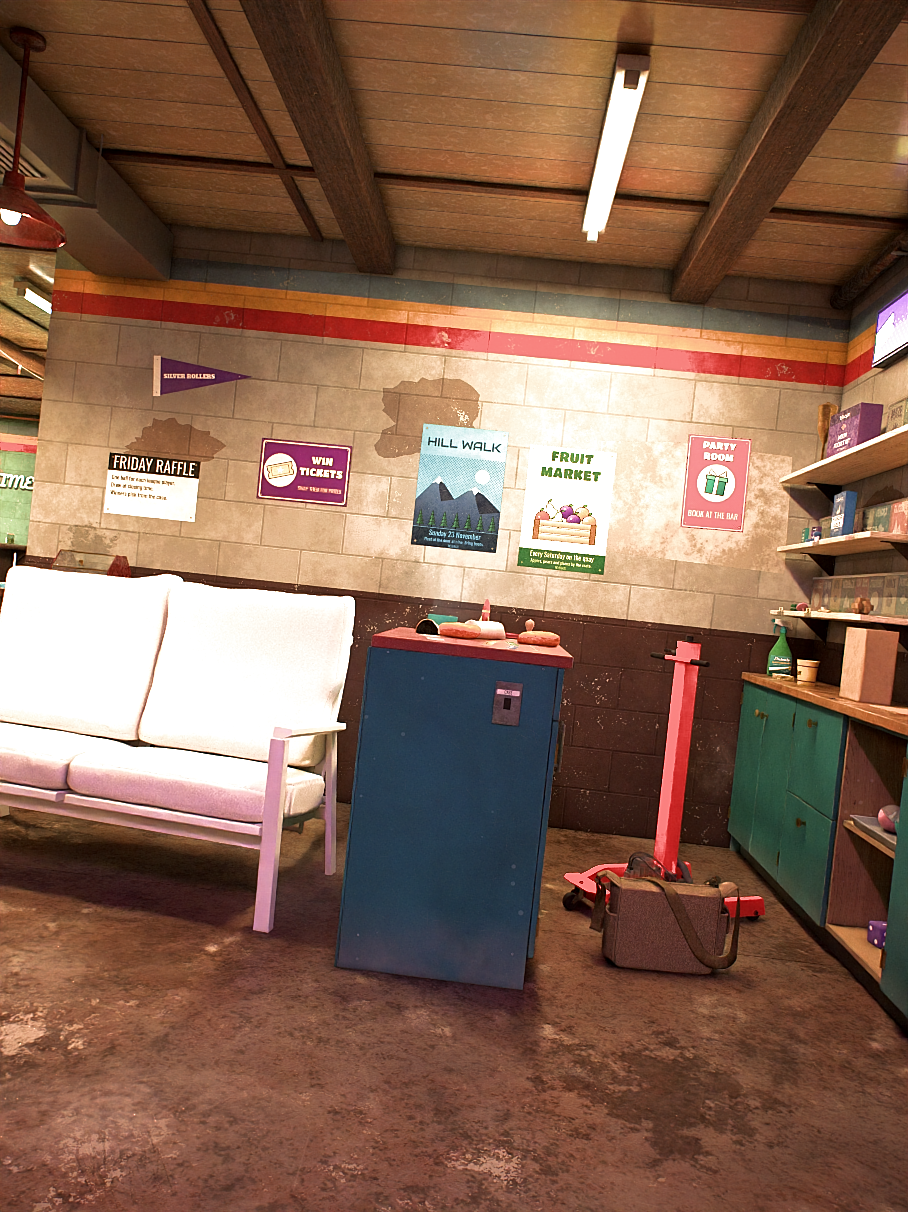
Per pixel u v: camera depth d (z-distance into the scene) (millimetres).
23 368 7950
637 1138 1941
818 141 3154
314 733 3047
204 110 3396
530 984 2659
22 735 3131
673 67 2817
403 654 2619
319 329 4556
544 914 3265
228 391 4579
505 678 2607
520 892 2611
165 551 4601
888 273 4030
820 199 3577
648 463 4492
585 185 3673
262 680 3316
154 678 3412
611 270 4491
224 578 4589
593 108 3098
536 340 4510
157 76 3193
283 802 2838
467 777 2614
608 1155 1870
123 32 2946
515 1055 2238
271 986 2468
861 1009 2734
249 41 2921
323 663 3305
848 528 3811
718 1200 1763
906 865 2578
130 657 3437
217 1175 1680
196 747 3301
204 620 3406
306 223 4335
